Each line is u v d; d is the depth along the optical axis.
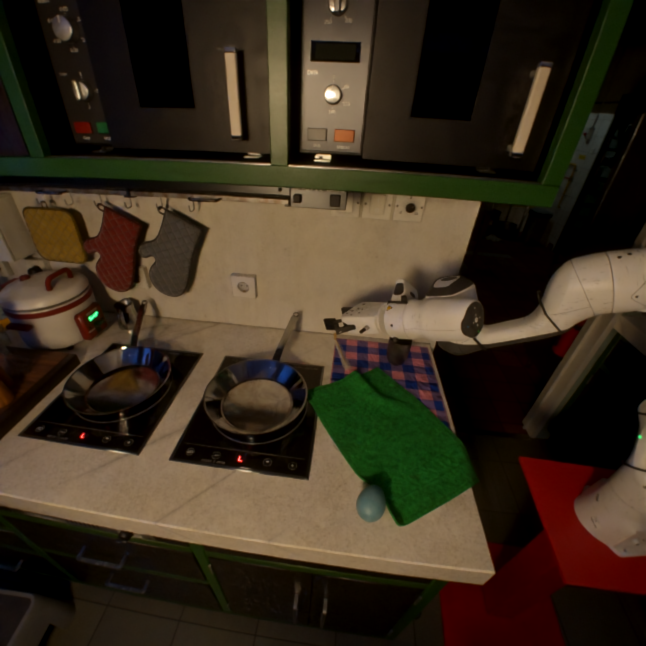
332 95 0.519
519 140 0.471
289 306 1.135
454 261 0.968
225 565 0.799
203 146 0.562
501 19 0.419
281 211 0.945
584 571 0.704
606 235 1.747
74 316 1.005
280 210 0.943
